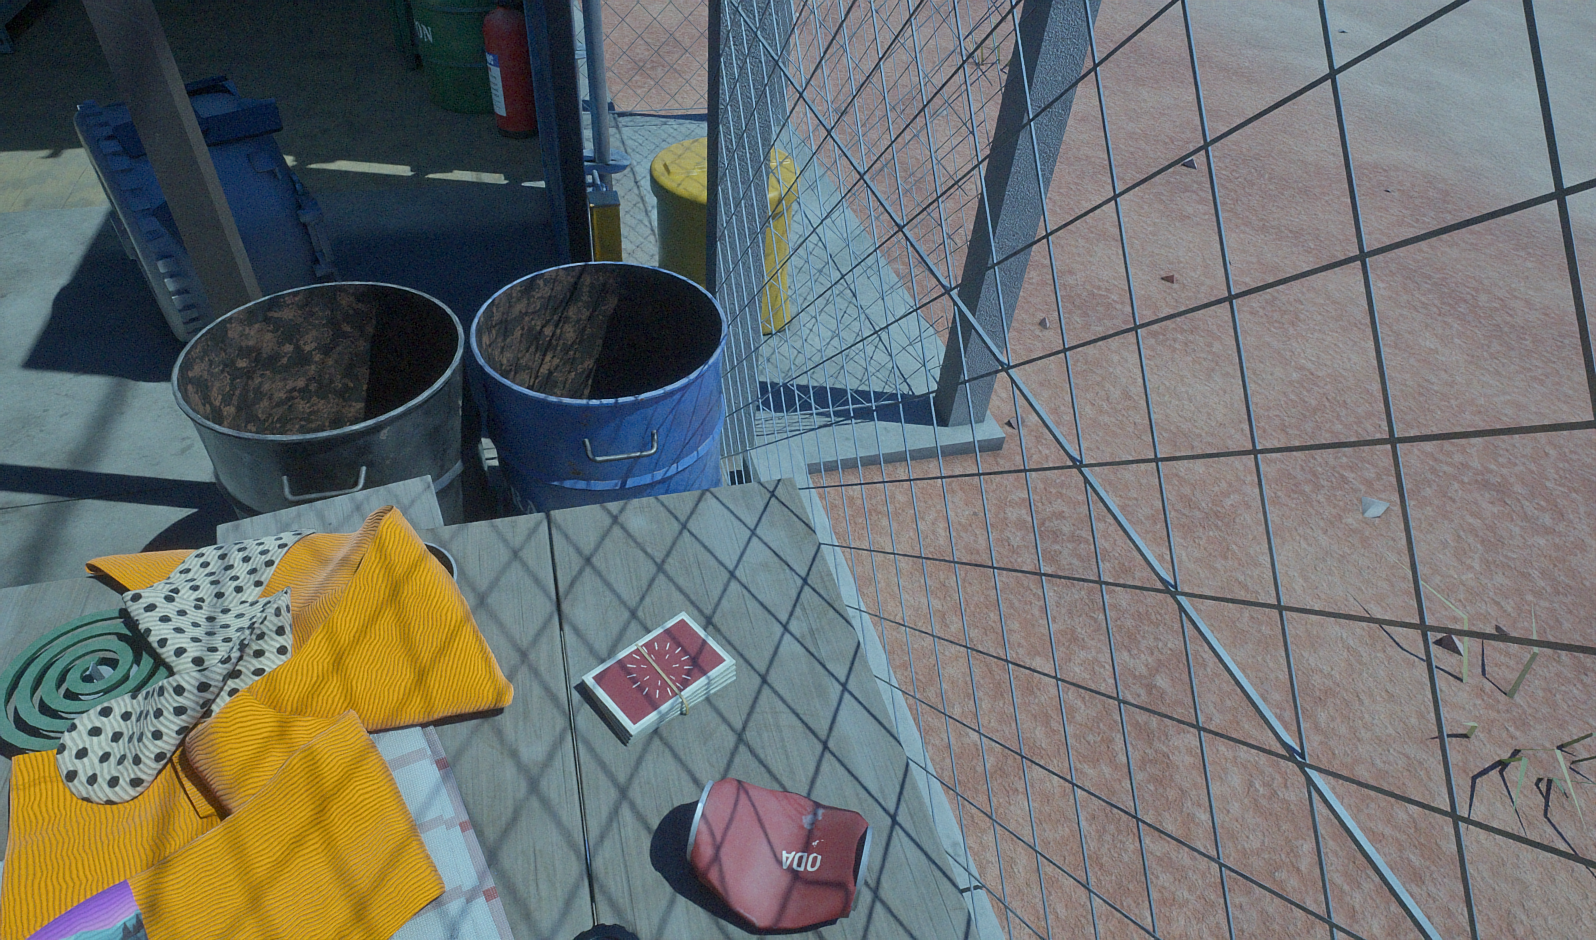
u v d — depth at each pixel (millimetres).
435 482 1366
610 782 618
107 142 1805
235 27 3790
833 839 566
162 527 1740
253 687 586
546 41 1505
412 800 587
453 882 551
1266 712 452
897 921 561
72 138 2944
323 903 521
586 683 659
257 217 1939
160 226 1839
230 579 714
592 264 1559
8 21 3447
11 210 2585
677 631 697
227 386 1417
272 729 582
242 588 708
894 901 570
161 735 582
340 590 665
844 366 1025
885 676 1497
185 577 711
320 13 3981
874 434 2066
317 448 1214
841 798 619
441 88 3226
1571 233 293
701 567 765
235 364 1423
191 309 1939
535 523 791
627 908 558
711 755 637
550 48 1505
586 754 632
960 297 1950
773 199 2069
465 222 2682
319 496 1219
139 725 594
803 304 2455
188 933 497
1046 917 718
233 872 527
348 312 1503
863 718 666
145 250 1836
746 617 728
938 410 2139
